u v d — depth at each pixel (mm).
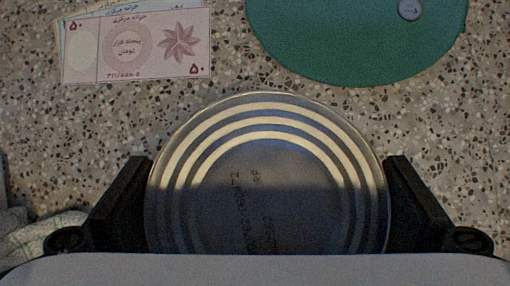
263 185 118
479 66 343
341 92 352
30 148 372
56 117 372
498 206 337
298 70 342
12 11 383
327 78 340
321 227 116
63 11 378
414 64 337
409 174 114
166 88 364
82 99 370
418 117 345
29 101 375
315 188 118
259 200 117
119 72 366
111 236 97
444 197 340
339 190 119
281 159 119
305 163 119
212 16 365
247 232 115
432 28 344
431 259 62
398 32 348
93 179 365
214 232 115
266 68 358
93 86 370
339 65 349
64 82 370
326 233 116
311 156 120
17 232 322
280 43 349
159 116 363
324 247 115
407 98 347
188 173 118
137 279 59
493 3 345
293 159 119
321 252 115
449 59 346
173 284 58
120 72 366
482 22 345
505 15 343
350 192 118
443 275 58
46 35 378
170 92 364
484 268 59
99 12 372
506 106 339
